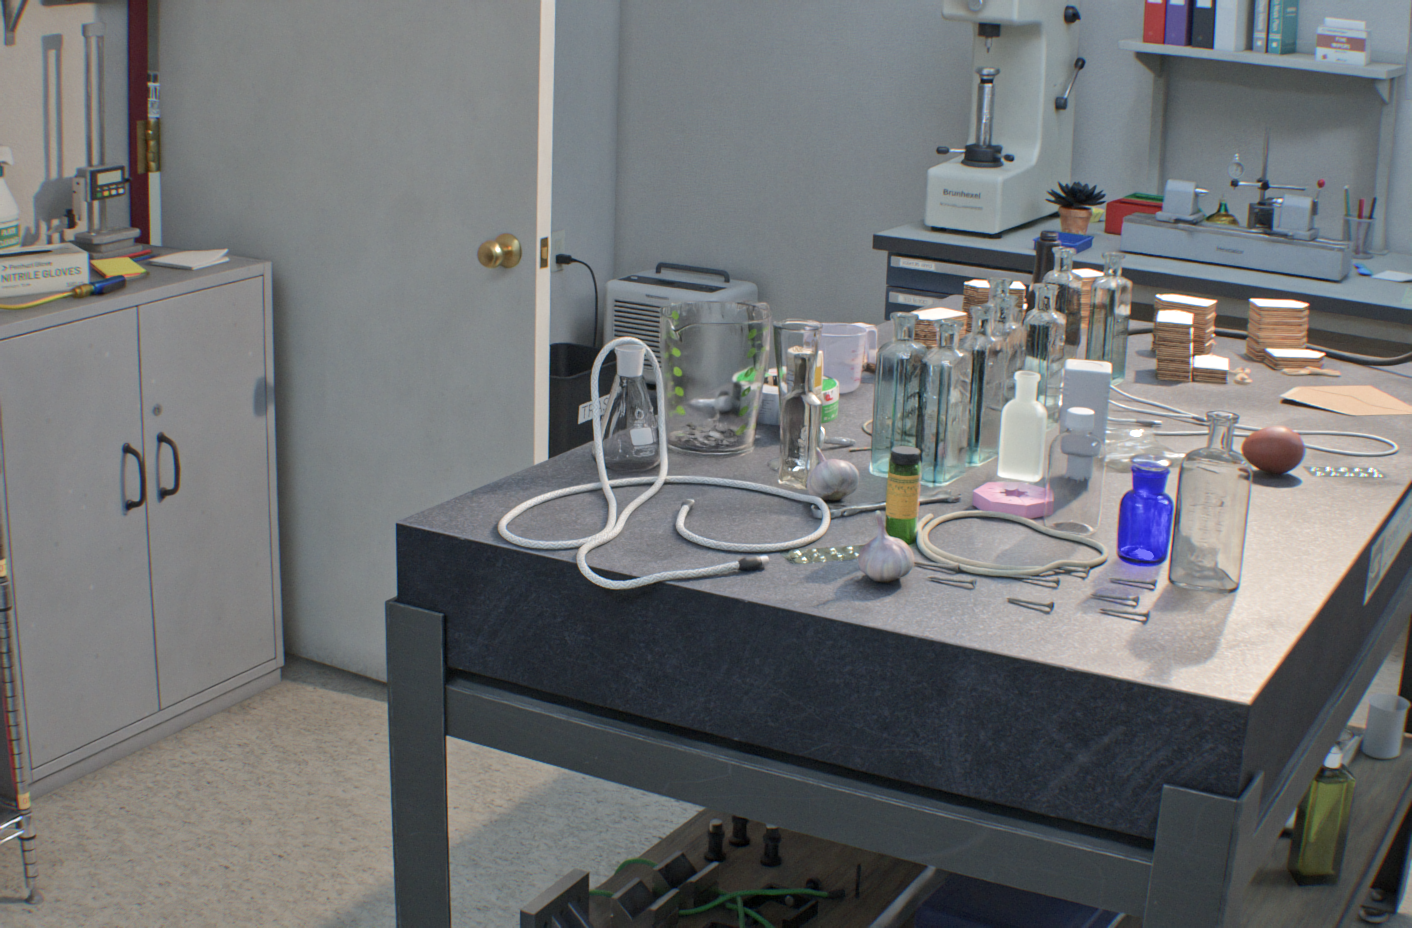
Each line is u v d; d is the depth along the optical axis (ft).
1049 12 15.178
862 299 17.981
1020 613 6.208
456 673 7.081
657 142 18.636
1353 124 15.401
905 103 17.318
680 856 8.571
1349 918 8.627
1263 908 8.465
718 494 7.332
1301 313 9.734
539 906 7.580
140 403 11.810
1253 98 15.770
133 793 11.698
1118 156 16.476
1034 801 5.938
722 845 8.876
